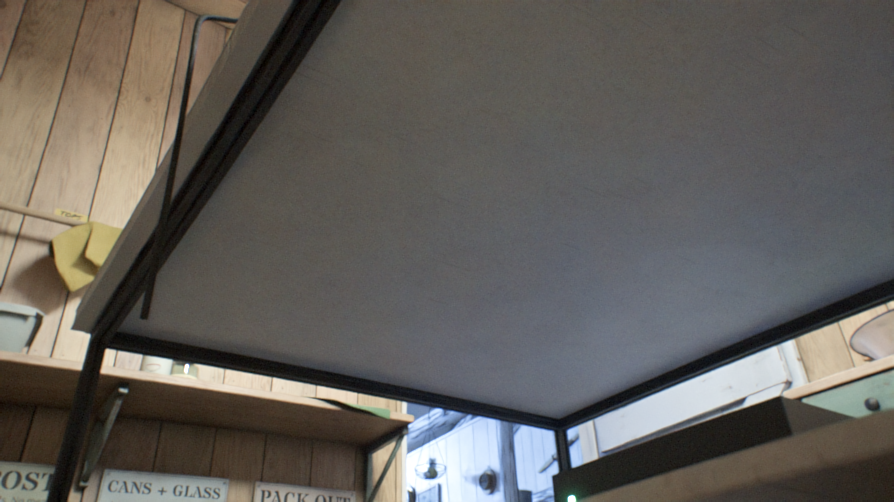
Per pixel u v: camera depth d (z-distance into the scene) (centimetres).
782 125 108.3
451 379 187.1
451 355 174.3
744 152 113.1
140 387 177.8
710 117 106.0
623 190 120.0
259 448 208.8
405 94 99.2
